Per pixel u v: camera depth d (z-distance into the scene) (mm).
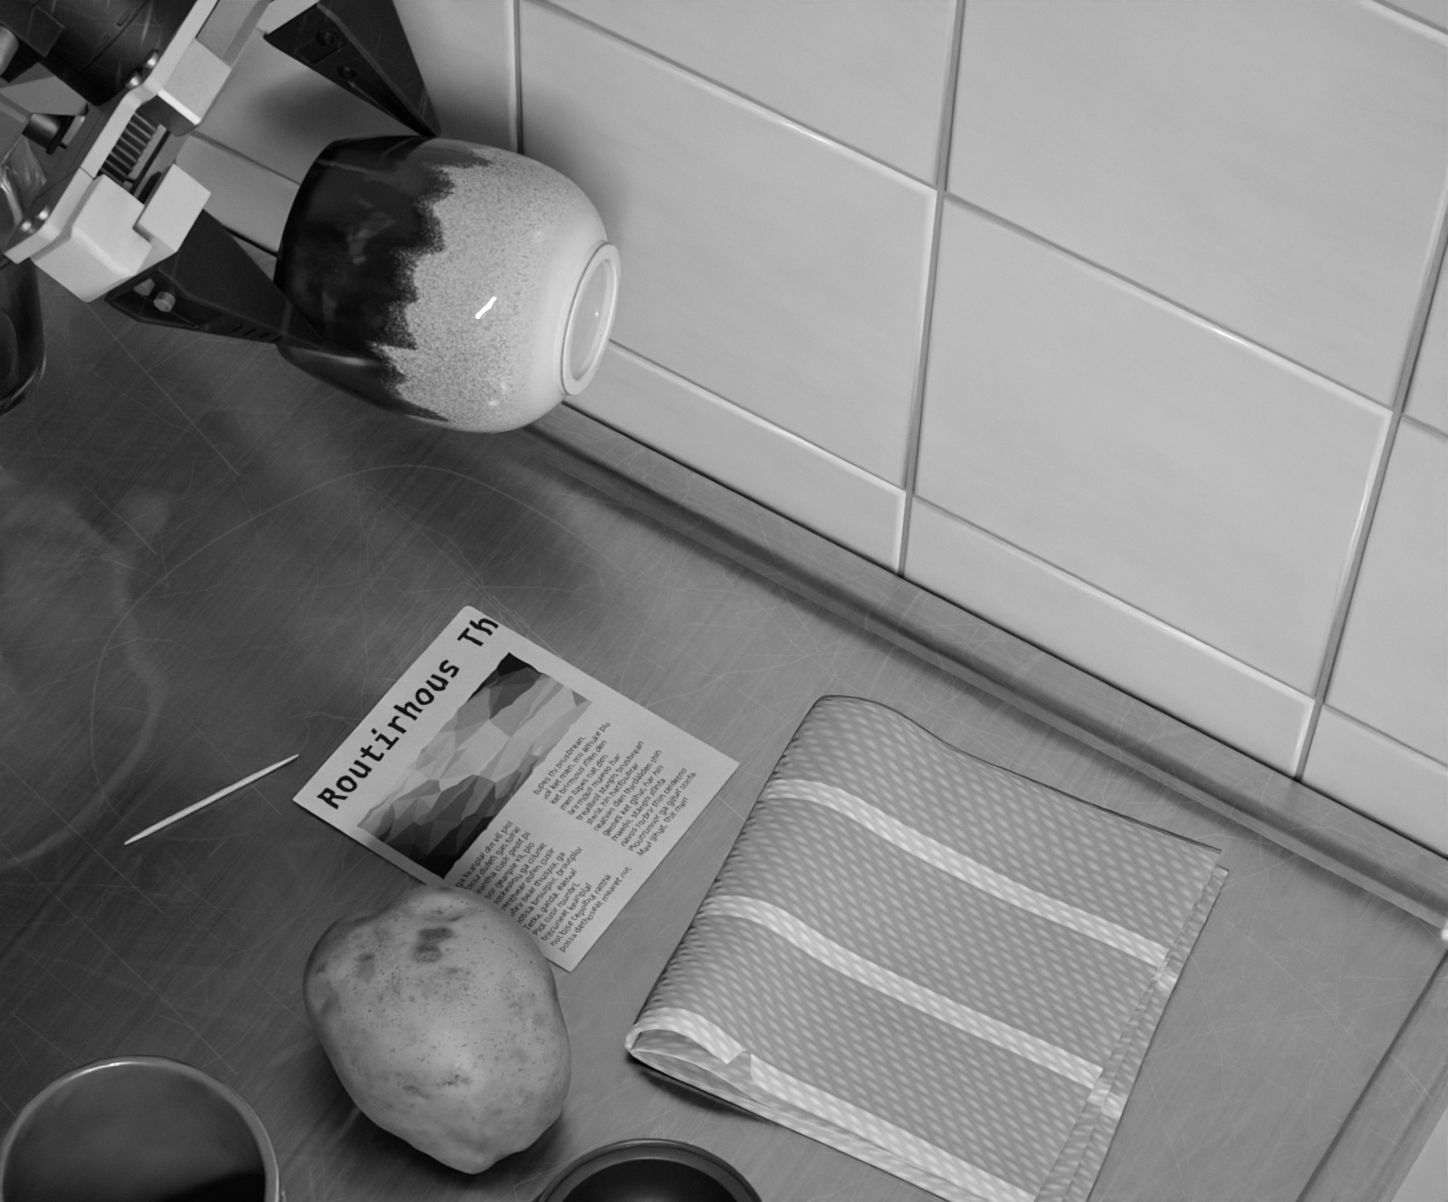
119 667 1285
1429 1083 1197
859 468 1283
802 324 1237
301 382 1356
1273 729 1257
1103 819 1256
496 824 1254
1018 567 1270
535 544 1319
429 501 1328
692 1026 1190
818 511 1313
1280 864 1254
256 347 1365
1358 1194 1174
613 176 1235
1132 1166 1190
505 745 1271
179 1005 1212
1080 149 1099
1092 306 1148
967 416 1224
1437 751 1215
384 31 1161
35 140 1159
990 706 1286
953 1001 1215
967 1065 1200
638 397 1323
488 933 1154
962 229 1156
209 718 1275
